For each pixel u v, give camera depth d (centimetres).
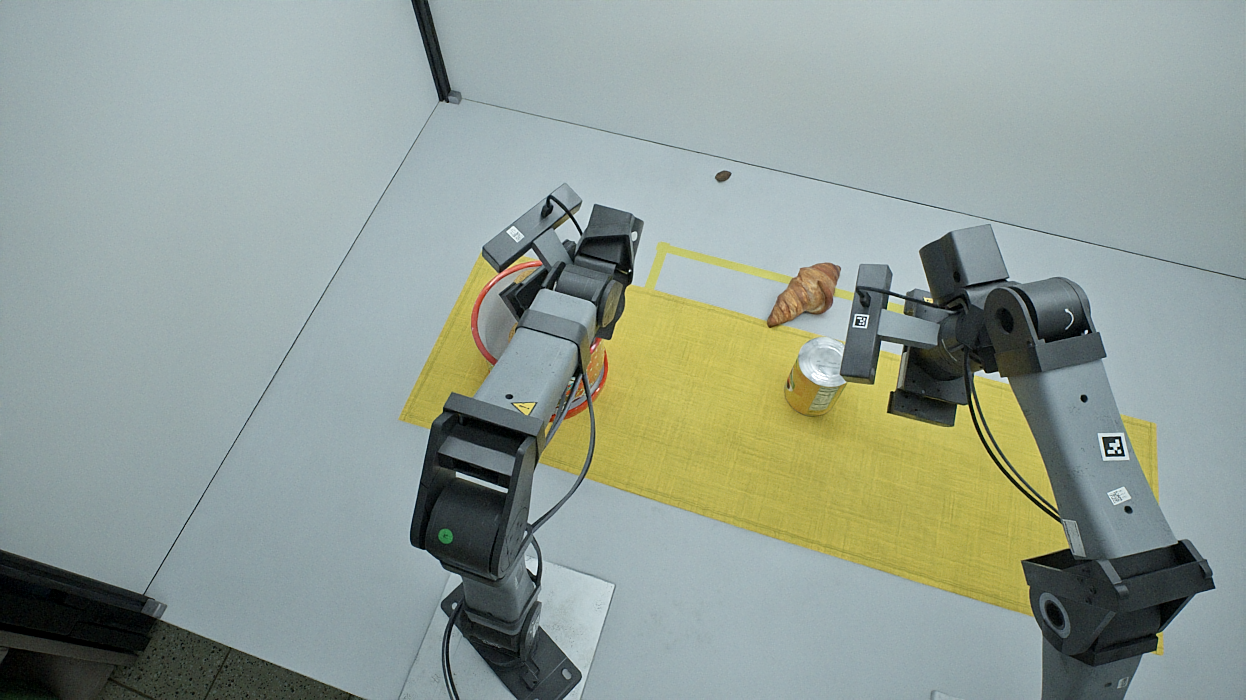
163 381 89.6
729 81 116.3
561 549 98.2
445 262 121.0
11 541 74.9
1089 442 58.5
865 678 90.1
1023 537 97.9
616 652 92.0
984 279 68.8
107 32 70.2
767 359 111.4
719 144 128.5
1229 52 88.8
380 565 97.6
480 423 59.9
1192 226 111.8
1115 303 115.3
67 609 135.7
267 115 94.8
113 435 84.2
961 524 98.9
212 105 85.4
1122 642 60.4
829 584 95.5
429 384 110.2
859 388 108.8
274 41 92.4
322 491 102.6
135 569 93.5
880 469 102.8
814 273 112.3
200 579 97.0
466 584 71.8
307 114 102.5
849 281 118.0
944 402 80.4
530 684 87.6
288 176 102.1
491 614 75.6
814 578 95.9
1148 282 117.1
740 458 103.9
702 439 105.3
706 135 127.7
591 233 77.7
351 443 106.0
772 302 116.4
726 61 113.3
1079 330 61.7
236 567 97.7
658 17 110.4
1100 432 58.8
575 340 66.5
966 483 101.6
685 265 120.0
